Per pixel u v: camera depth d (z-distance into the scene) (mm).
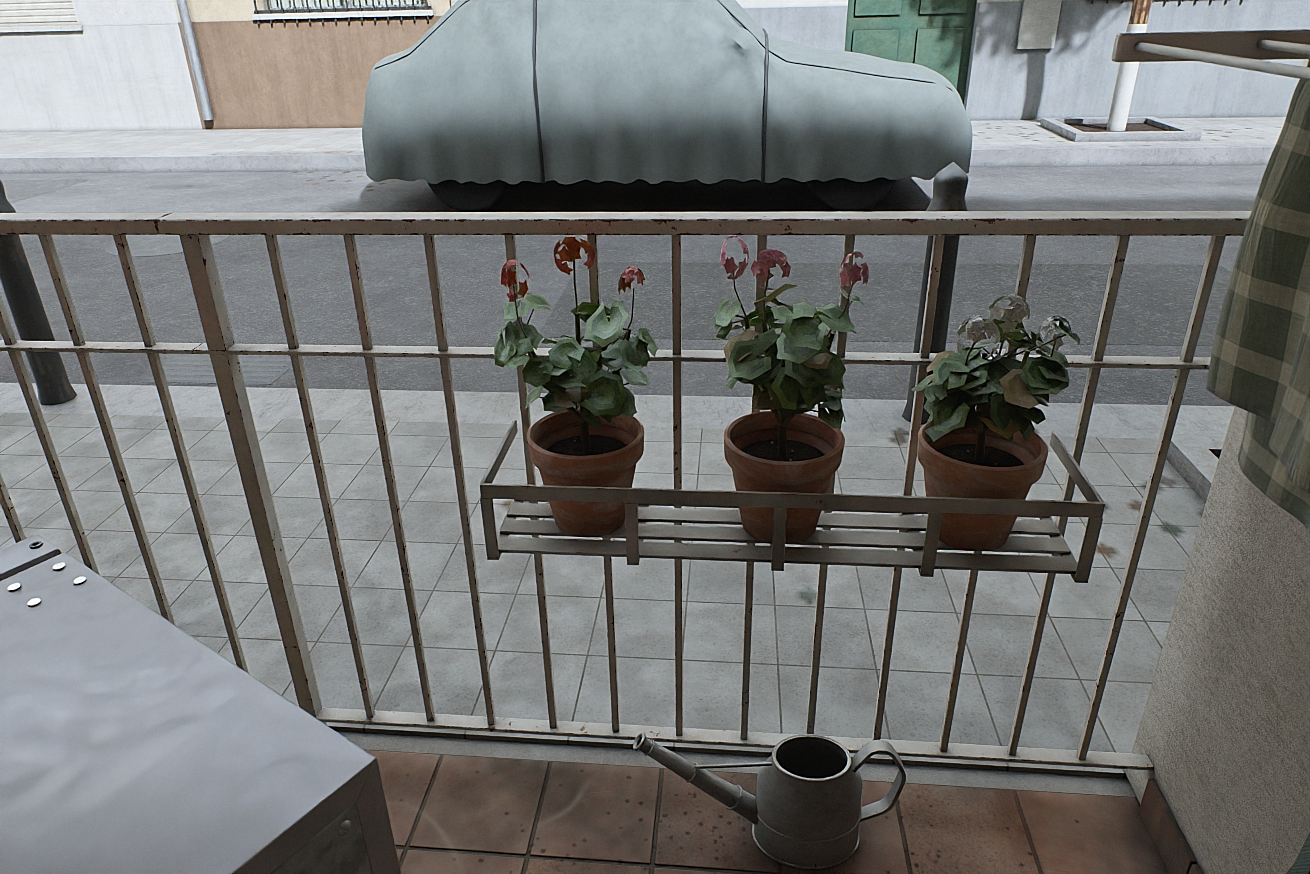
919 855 1451
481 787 1596
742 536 1203
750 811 1449
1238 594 1251
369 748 1701
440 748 1697
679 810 1542
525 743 1703
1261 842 1184
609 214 1184
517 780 1609
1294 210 587
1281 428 589
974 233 1122
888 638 1431
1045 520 1220
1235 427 1268
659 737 1568
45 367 3109
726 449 1158
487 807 1557
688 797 1566
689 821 1521
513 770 1629
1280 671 1152
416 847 1491
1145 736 1517
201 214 1246
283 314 1286
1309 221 580
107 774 537
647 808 1547
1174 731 1420
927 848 1462
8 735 567
